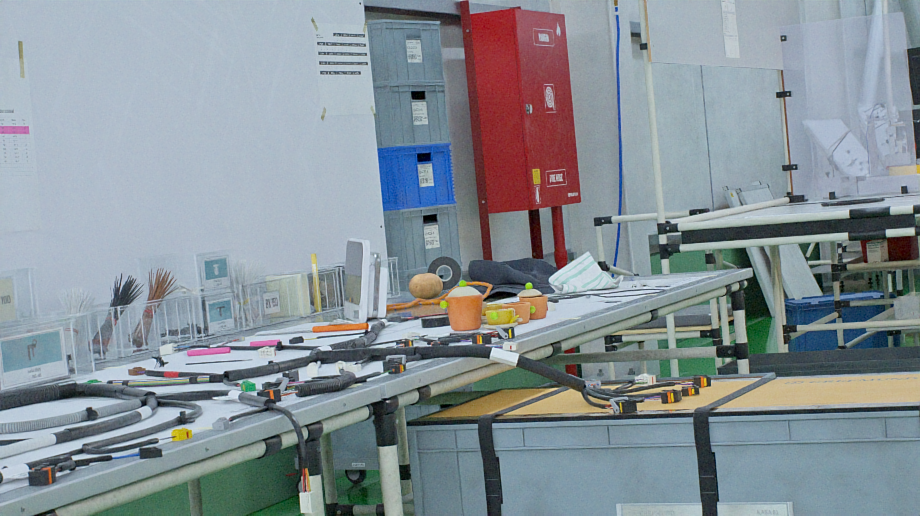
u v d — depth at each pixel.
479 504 3.122
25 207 3.813
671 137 13.014
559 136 9.740
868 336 9.894
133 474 2.234
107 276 4.061
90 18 4.068
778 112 15.789
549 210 10.794
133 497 2.253
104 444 2.400
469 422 3.109
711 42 7.503
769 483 2.911
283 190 4.793
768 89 15.536
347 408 2.742
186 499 6.906
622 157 10.446
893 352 7.038
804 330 8.295
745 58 7.959
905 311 8.761
